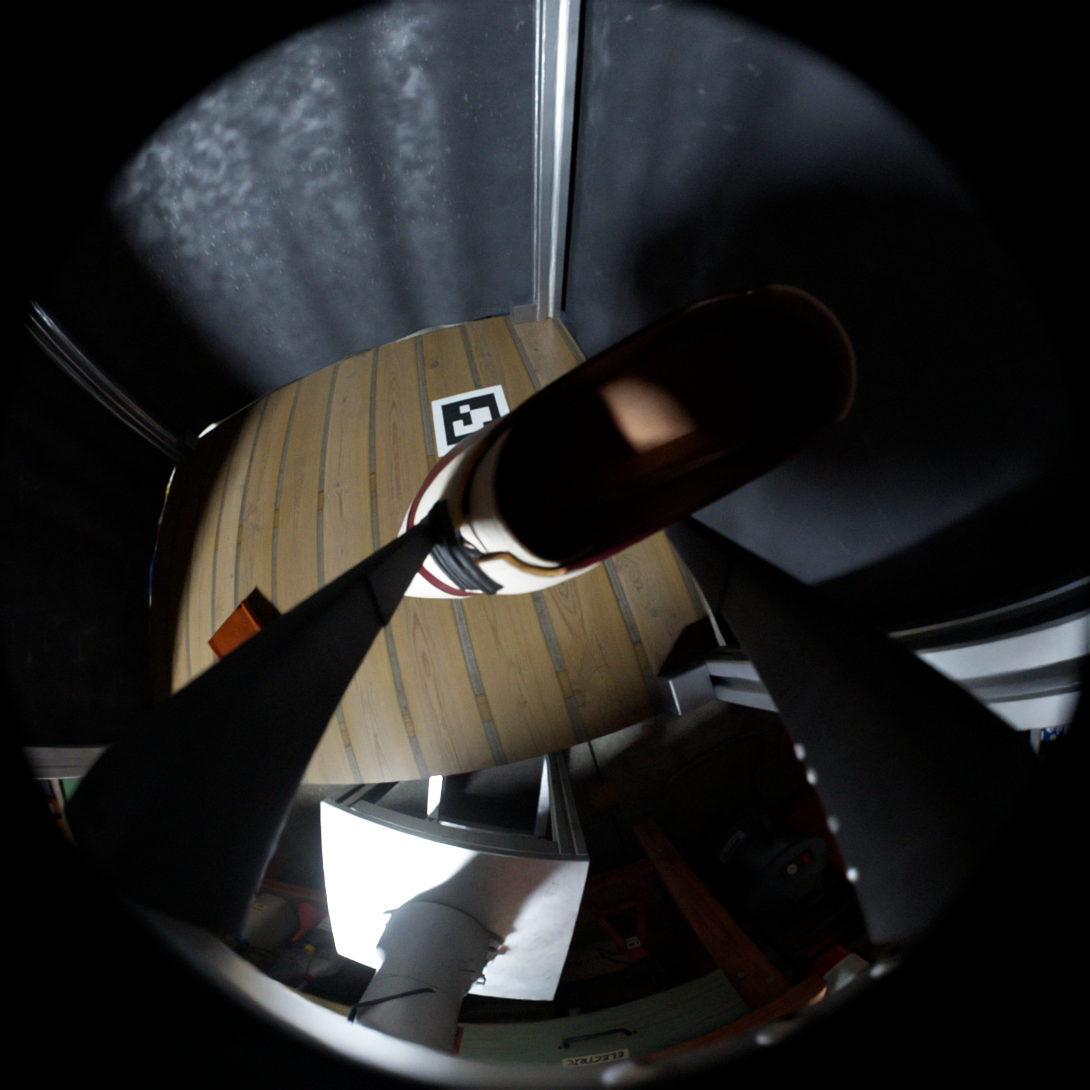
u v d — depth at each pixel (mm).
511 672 271
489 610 291
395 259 310
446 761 239
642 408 123
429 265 339
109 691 130
